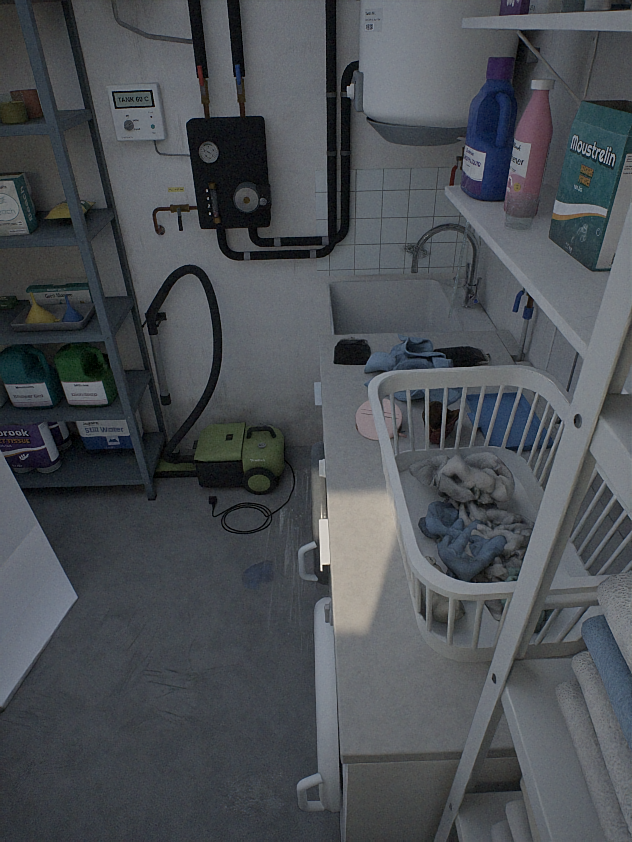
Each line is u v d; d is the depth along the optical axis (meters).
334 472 1.217
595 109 0.884
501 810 0.758
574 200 0.960
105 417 2.196
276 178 2.014
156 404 2.582
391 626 0.904
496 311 1.869
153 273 2.217
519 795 0.773
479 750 0.634
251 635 1.908
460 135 1.568
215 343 2.149
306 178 2.016
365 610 0.930
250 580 2.097
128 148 1.943
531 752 0.496
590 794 0.449
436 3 1.305
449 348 1.622
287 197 2.055
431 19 1.326
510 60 1.167
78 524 2.353
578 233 0.954
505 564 0.958
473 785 0.765
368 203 2.065
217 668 1.811
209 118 1.843
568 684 0.510
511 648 0.517
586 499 1.130
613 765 0.411
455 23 1.325
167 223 2.101
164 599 2.035
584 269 0.934
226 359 2.458
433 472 1.091
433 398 1.407
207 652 1.859
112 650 1.870
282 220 2.104
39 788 1.524
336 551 1.036
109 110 1.870
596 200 0.891
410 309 2.284
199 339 2.396
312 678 1.776
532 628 0.539
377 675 0.837
